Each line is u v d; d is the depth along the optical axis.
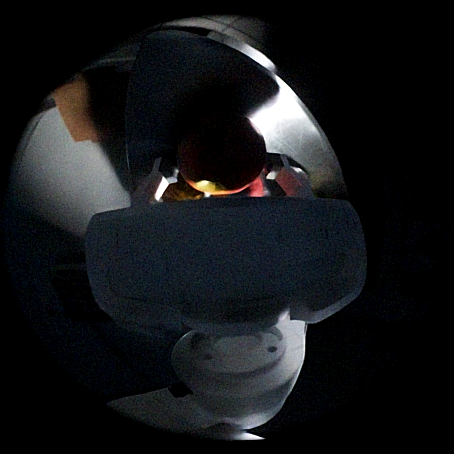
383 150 0.587
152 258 0.053
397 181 0.550
